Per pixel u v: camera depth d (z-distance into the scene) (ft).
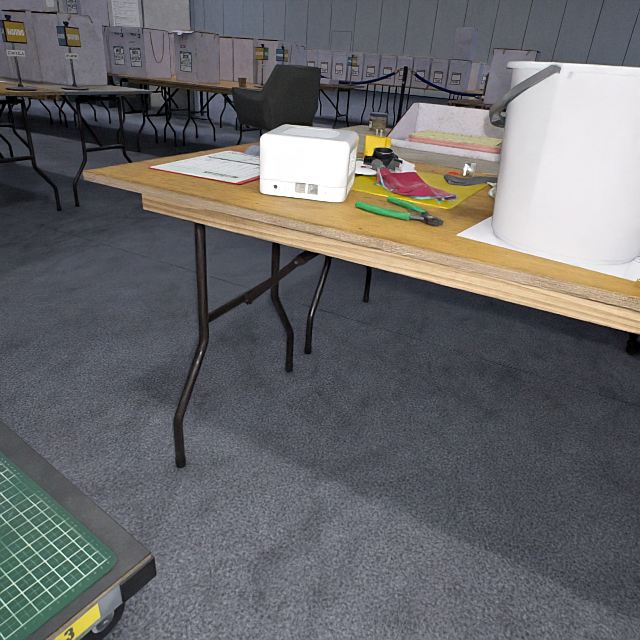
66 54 9.739
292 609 3.283
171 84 15.250
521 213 2.326
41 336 6.072
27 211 10.392
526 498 4.294
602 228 2.167
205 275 3.860
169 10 25.628
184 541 3.680
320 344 6.376
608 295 2.021
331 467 4.457
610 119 1.951
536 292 2.229
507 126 2.349
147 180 3.113
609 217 2.139
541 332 7.118
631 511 4.247
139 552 2.850
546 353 6.585
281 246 9.580
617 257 2.254
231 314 6.936
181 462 4.288
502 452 4.796
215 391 5.335
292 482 4.267
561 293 2.180
